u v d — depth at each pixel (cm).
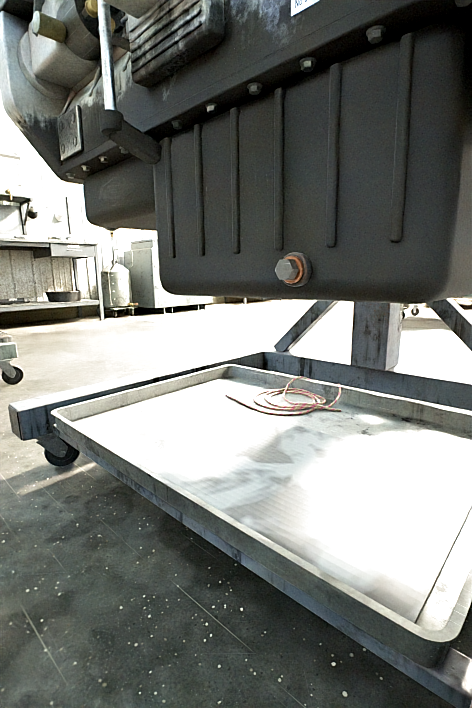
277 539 49.5
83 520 76.2
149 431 86.6
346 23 35.4
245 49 44.6
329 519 53.4
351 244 41.4
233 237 52.5
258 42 43.2
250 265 52.1
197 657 48.0
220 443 78.6
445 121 33.8
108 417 95.7
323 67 41.6
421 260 36.9
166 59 50.5
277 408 98.6
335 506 56.4
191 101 51.3
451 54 32.5
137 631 51.7
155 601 56.7
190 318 443.1
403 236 37.5
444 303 103.9
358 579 42.6
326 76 40.2
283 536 50.1
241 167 50.1
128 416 96.2
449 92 33.2
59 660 47.6
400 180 36.2
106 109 53.9
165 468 68.7
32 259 435.1
